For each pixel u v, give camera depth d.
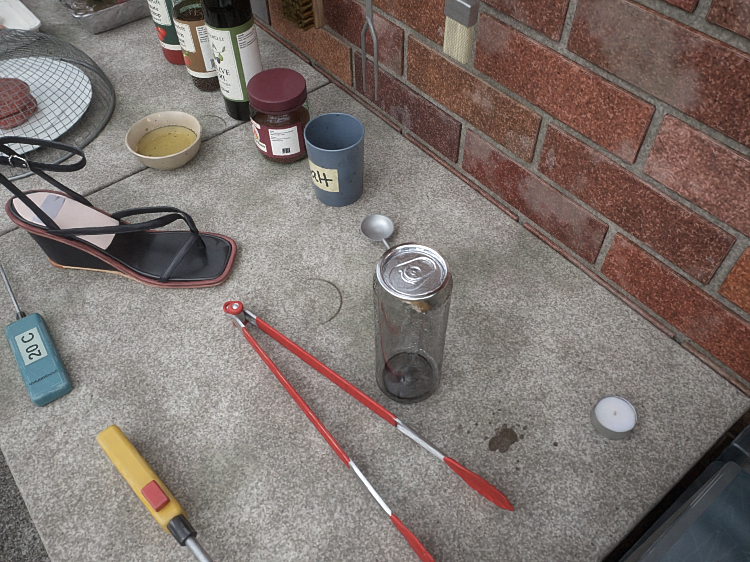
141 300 0.705
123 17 1.062
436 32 0.724
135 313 0.694
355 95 0.943
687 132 0.533
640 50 0.529
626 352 0.654
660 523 0.559
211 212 0.791
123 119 0.913
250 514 0.554
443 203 0.795
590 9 0.547
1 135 0.886
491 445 0.591
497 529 0.543
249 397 0.627
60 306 0.701
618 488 0.564
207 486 0.570
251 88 0.785
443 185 0.816
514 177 0.743
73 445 0.597
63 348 0.666
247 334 0.645
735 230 0.549
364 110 0.919
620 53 0.545
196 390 0.632
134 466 0.552
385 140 0.875
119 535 0.544
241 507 0.558
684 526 0.267
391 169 0.837
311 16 0.812
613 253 0.675
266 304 0.699
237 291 0.711
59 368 0.631
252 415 0.614
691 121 0.530
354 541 0.538
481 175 0.793
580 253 0.718
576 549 0.532
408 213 0.785
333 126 0.774
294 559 0.530
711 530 0.266
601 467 0.577
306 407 0.592
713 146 0.520
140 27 1.074
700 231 0.573
